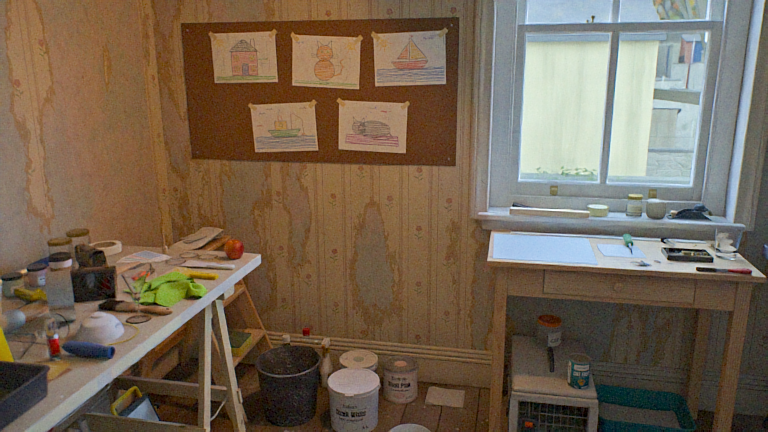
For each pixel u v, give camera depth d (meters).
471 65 2.489
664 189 2.568
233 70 2.702
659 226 2.450
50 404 1.238
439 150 2.596
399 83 2.562
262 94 2.702
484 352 2.773
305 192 2.778
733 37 2.357
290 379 2.446
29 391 1.208
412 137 2.607
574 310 2.646
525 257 2.211
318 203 2.778
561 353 2.510
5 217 1.983
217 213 2.899
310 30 2.588
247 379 2.901
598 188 2.624
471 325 2.764
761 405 2.553
